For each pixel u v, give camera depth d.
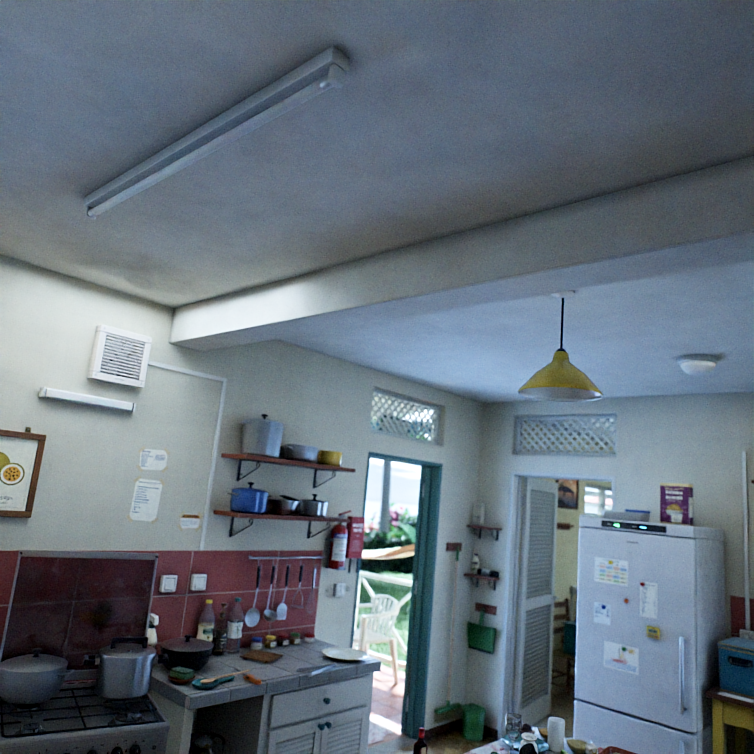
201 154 1.653
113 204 2.010
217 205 2.106
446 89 1.408
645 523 3.818
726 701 3.438
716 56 1.235
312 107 1.519
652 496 4.489
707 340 3.123
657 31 1.186
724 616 3.984
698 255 1.680
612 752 2.646
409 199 1.940
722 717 3.468
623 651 3.752
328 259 2.503
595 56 1.265
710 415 4.339
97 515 3.057
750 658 3.487
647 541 3.787
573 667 6.600
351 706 3.453
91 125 1.688
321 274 2.616
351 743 3.439
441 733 4.897
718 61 1.248
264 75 1.417
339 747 3.372
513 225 2.002
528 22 1.193
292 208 2.077
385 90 1.431
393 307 2.386
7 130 1.753
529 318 3.031
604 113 1.441
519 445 5.361
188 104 1.553
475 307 2.939
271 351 3.911
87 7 1.259
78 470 3.005
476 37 1.243
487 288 2.084
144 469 3.250
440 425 5.236
